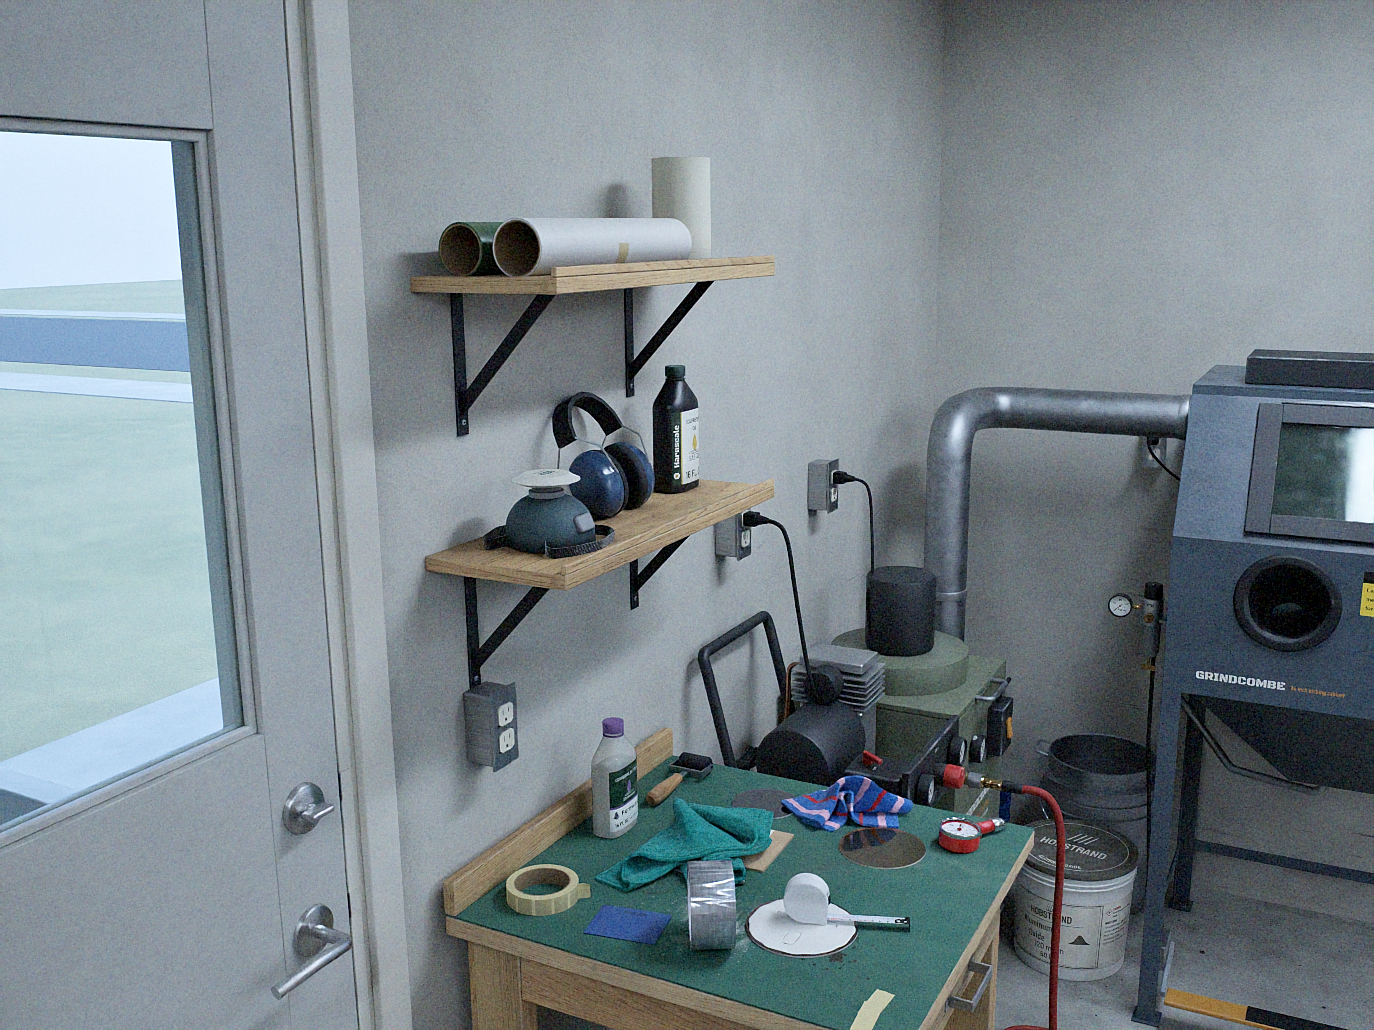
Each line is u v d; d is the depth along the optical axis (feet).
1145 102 10.411
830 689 7.874
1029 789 7.698
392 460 5.242
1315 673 8.483
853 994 5.107
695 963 5.338
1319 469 10.011
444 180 5.370
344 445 4.920
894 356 10.643
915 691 8.770
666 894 5.899
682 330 7.341
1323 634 8.383
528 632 6.230
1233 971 10.133
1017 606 11.735
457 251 5.304
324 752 5.038
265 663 4.718
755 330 8.207
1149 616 9.184
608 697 6.970
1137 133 10.485
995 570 11.767
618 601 6.973
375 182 5.004
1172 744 9.019
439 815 5.731
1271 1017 9.046
